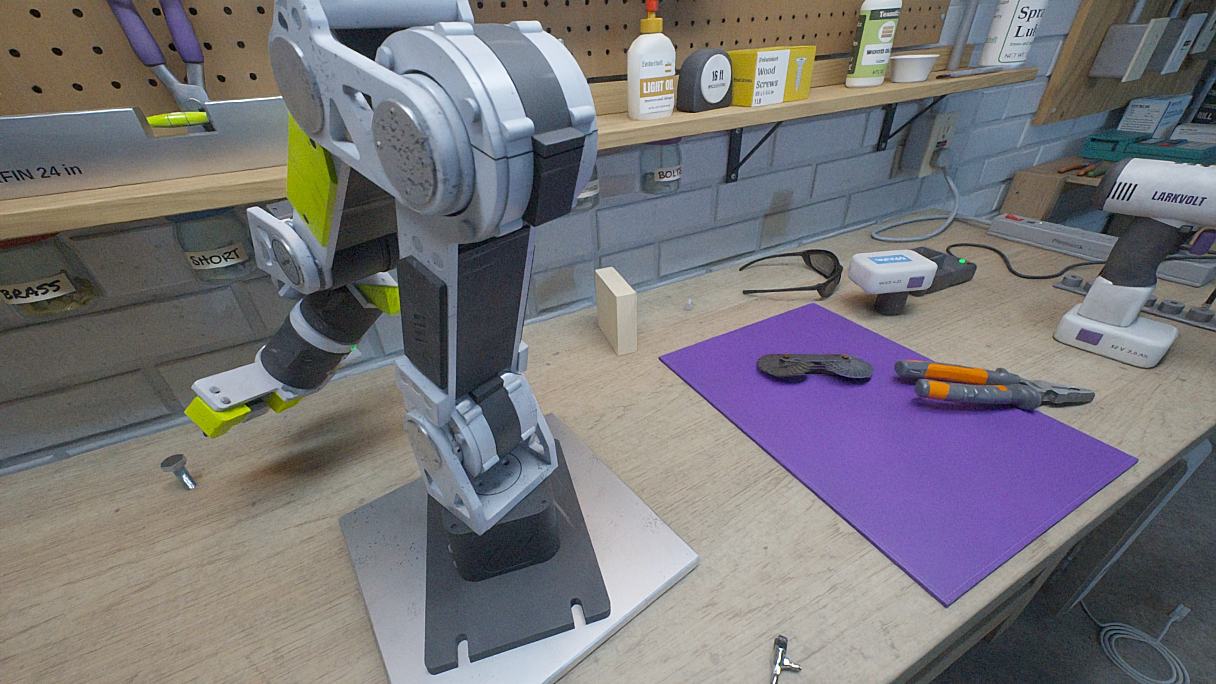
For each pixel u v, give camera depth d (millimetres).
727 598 358
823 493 429
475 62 159
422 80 165
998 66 802
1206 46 1200
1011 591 374
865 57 704
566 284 747
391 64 175
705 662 323
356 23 197
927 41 831
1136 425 486
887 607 347
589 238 729
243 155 428
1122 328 569
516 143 168
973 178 1133
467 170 172
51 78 399
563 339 682
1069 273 771
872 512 410
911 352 604
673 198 767
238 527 437
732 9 642
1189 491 1453
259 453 517
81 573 407
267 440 534
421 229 216
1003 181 1209
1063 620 1164
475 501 312
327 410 573
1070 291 720
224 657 343
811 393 547
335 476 483
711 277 830
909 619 340
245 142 425
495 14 520
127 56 413
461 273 225
